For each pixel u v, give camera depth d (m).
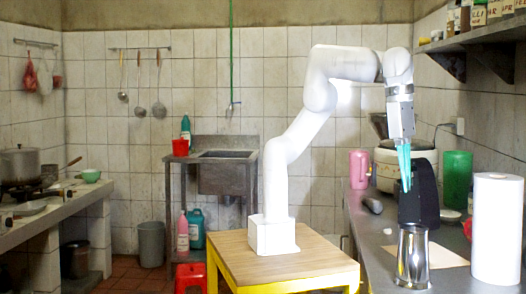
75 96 4.143
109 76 4.084
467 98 2.380
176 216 4.099
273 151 1.444
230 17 3.871
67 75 4.137
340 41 3.788
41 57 3.804
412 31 3.706
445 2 2.787
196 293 3.420
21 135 3.551
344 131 3.840
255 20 3.870
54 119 4.001
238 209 4.016
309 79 1.381
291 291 1.307
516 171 1.800
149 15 3.991
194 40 3.954
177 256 3.675
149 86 4.043
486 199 1.275
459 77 2.403
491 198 1.265
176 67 3.994
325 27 3.796
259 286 1.278
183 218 3.676
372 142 3.816
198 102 3.991
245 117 3.945
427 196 1.699
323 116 1.501
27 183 2.986
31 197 3.054
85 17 4.072
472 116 2.303
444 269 1.379
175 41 3.978
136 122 4.083
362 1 3.740
